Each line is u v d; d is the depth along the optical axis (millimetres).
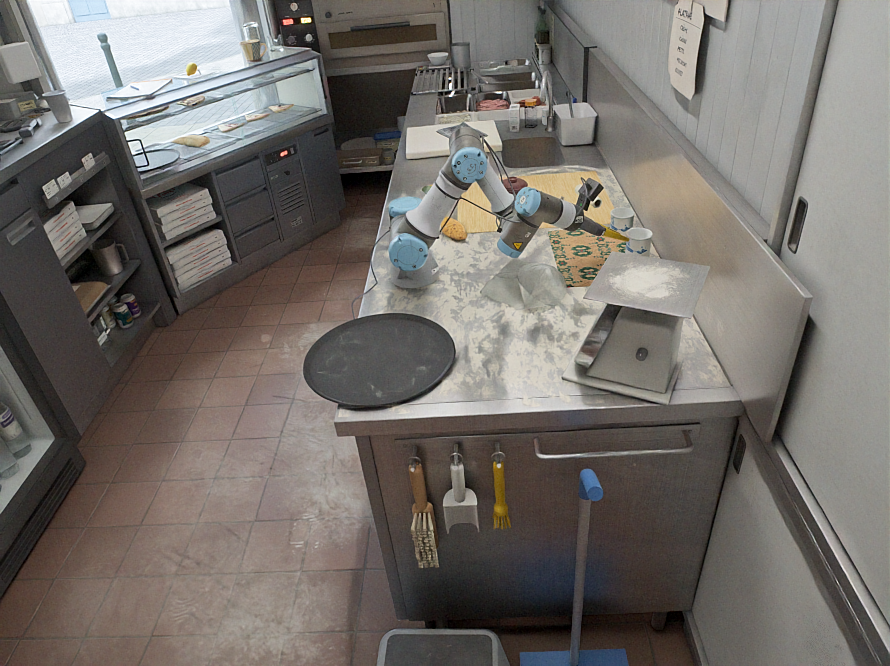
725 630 1405
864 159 803
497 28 3671
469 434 1287
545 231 1816
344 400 1266
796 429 1029
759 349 1080
